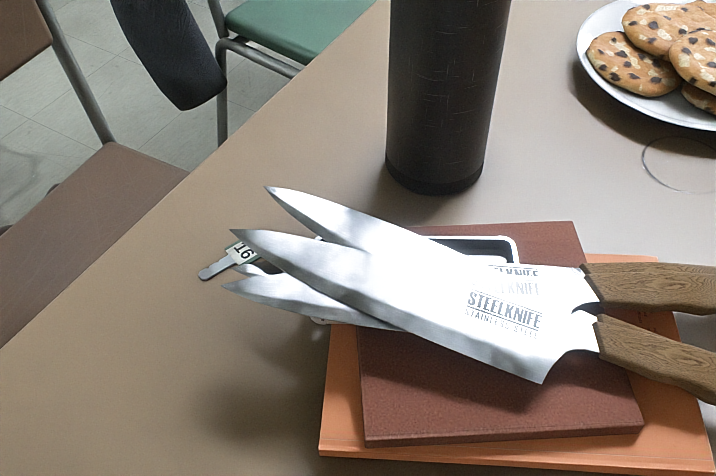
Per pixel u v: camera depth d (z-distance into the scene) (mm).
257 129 589
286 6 1239
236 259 496
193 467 402
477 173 538
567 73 636
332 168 559
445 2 414
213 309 472
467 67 449
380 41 669
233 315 469
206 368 443
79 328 463
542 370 380
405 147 511
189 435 414
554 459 380
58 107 1770
